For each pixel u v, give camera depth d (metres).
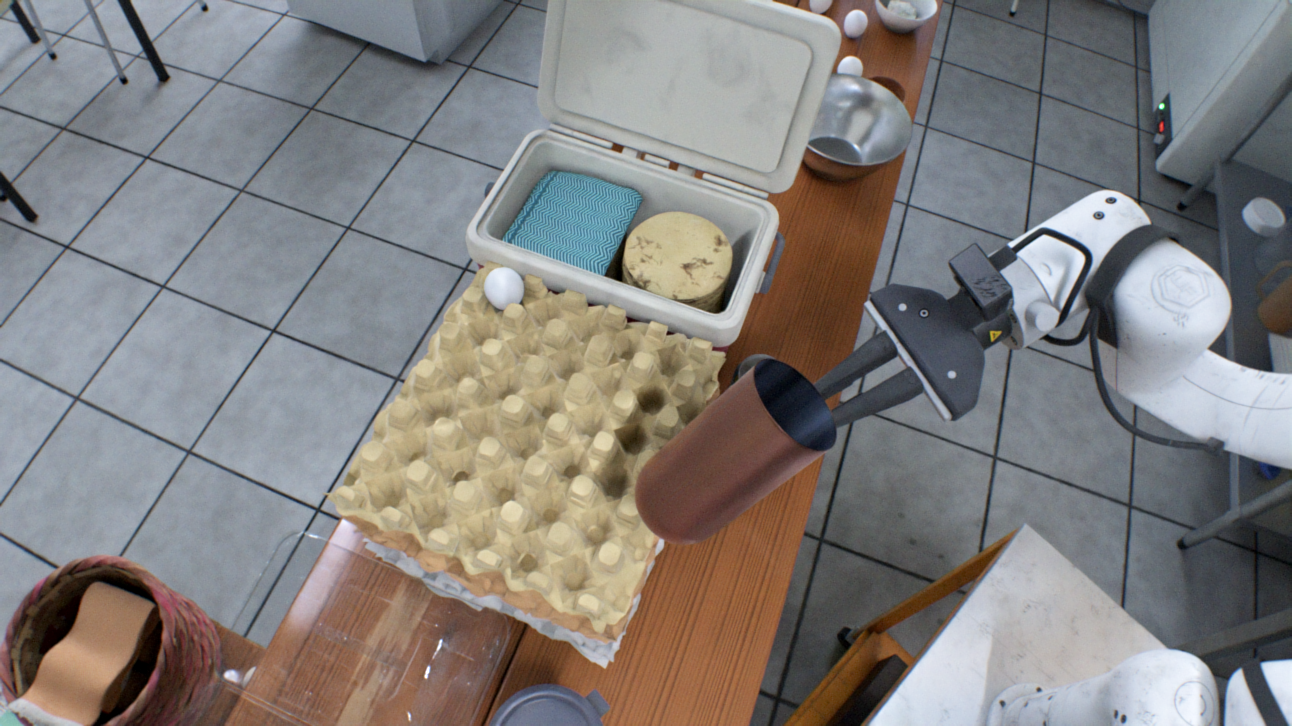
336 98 2.596
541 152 0.943
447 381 0.769
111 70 2.627
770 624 0.891
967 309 0.559
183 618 0.825
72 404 1.976
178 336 2.101
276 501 1.887
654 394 0.791
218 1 2.840
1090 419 2.143
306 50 2.713
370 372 2.082
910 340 0.583
